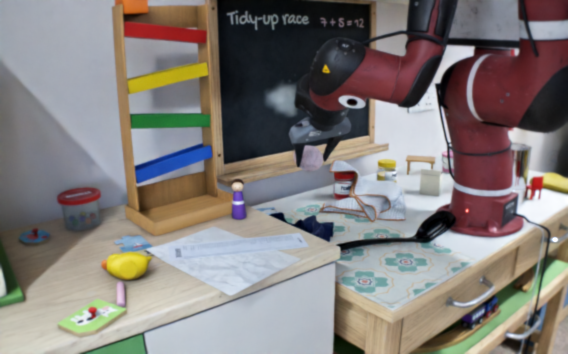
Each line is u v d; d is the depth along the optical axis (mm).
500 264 1027
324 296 797
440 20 779
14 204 895
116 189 1026
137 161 1043
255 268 723
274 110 1231
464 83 900
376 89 802
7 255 764
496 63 854
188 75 924
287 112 1258
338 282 840
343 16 1309
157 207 972
